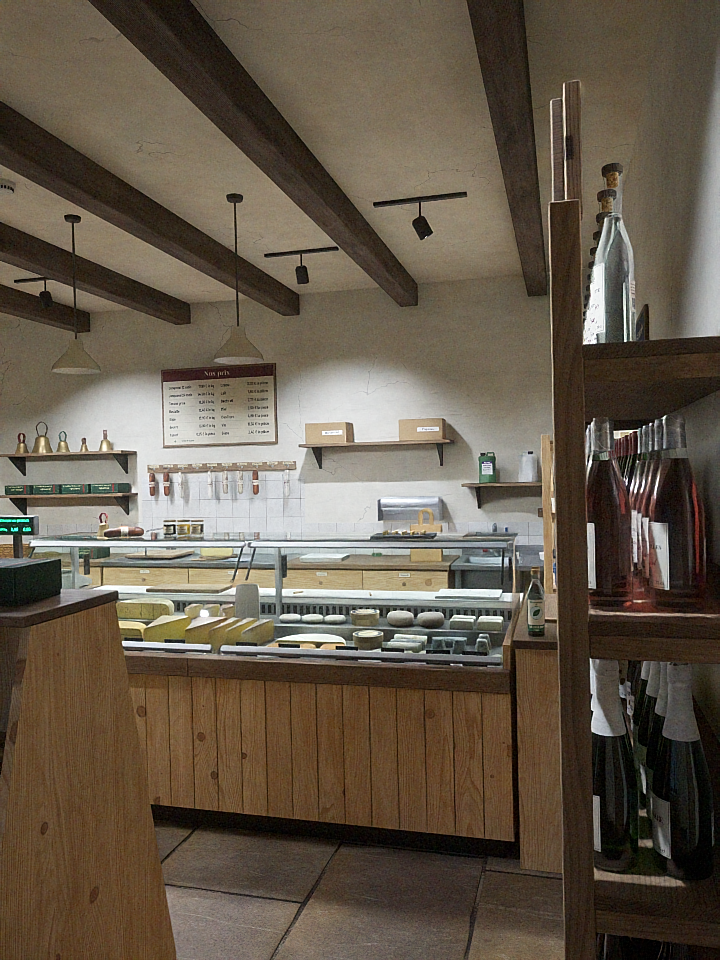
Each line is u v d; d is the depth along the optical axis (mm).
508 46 2264
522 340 5630
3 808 1471
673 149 2239
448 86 2828
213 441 6274
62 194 3365
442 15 2384
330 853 3082
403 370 5868
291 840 3197
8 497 6546
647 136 2868
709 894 1088
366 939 2511
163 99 2876
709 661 1051
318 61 2635
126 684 1877
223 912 2685
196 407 6310
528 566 5050
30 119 3011
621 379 1076
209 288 5822
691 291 1986
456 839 3058
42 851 1566
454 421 5770
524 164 3151
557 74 2760
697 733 1142
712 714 1821
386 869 2948
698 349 1047
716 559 1733
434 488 5817
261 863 3015
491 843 3022
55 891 1603
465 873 2905
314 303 6049
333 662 3105
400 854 3060
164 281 5580
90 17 2351
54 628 1618
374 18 2391
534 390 5612
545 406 5593
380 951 2447
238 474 6158
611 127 3204
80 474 6632
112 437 6544
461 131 3209
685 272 2073
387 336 5898
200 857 3073
